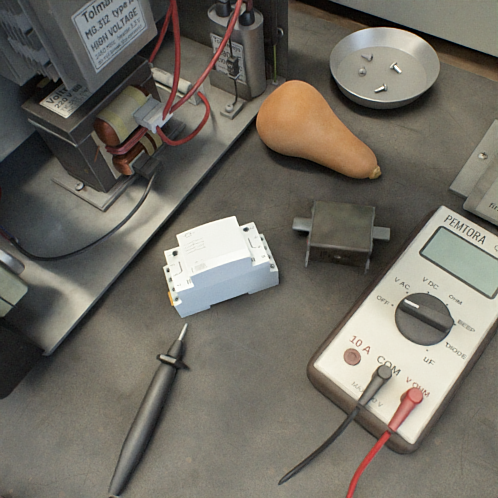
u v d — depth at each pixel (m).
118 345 0.357
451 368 0.295
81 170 0.385
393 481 0.301
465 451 0.307
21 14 0.260
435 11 0.457
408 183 0.411
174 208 0.396
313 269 0.377
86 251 0.381
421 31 0.511
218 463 0.313
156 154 0.420
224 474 0.309
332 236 0.357
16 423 0.334
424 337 0.300
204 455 0.316
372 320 0.313
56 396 0.341
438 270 0.328
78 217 0.397
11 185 0.419
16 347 0.304
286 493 0.302
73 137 0.334
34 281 0.370
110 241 0.384
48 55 0.271
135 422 0.314
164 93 0.462
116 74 0.354
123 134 0.353
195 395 0.335
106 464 0.317
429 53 0.454
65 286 0.366
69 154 0.368
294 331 0.353
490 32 0.443
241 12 0.371
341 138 0.389
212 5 0.440
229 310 0.365
